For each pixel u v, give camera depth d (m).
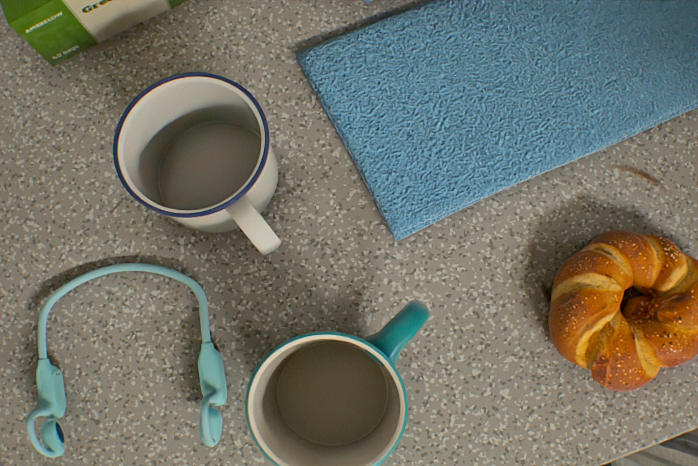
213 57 0.464
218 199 0.445
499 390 0.428
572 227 0.445
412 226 0.434
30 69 0.464
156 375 0.429
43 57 0.446
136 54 0.465
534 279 0.439
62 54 0.455
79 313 0.435
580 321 0.402
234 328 0.434
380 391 0.421
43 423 0.423
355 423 0.418
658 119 0.449
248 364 0.430
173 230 0.444
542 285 0.439
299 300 0.437
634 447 0.421
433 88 0.451
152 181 0.432
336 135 0.455
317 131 0.455
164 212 0.364
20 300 0.436
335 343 0.426
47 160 0.452
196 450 0.421
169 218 0.446
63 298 0.437
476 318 0.435
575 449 0.421
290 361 0.424
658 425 0.423
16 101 0.460
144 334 0.433
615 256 0.414
